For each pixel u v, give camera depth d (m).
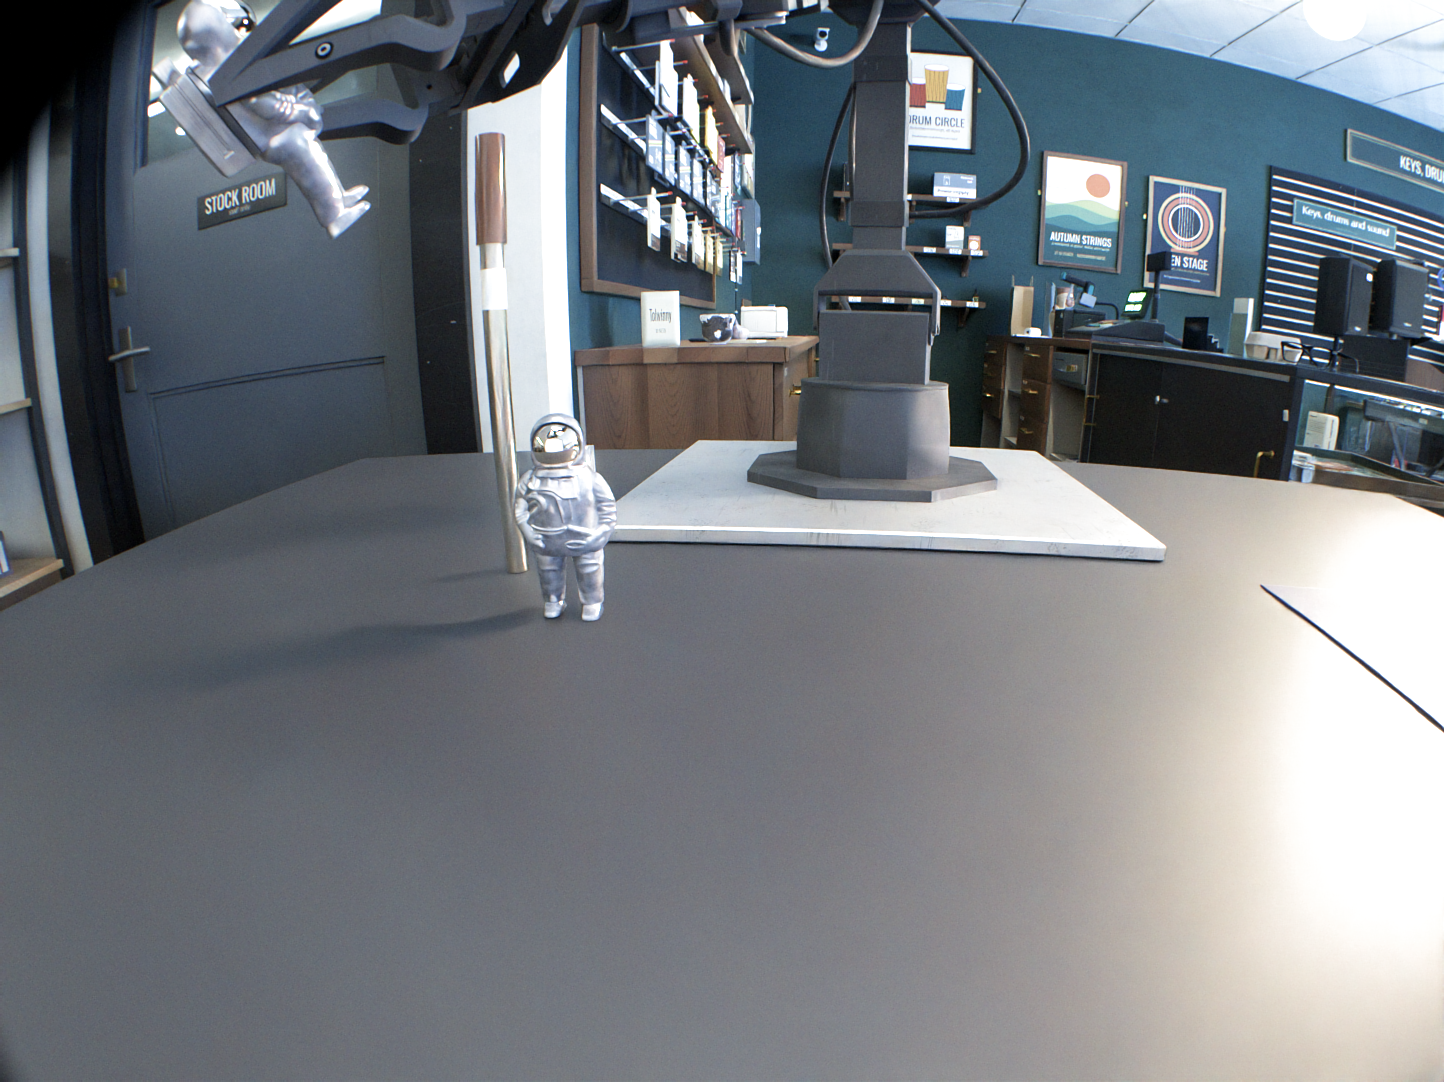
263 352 1.247
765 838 0.206
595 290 1.327
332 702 0.269
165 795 0.202
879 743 0.254
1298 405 1.268
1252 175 3.639
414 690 0.281
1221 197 3.703
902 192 0.529
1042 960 0.163
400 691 0.280
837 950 0.167
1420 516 0.684
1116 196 3.767
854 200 0.540
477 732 0.253
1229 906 0.176
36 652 0.301
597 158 1.263
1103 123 3.596
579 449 0.322
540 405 1.228
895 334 0.568
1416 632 0.354
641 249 1.649
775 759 0.244
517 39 0.213
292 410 1.310
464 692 0.281
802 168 3.799
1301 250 3.786
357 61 0.154
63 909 0.145
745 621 0.354
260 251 1.160
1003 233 3.912
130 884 0.161
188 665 0.294
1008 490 0.593
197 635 0.328
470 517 0.544
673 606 0.371
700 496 0.549
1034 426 3.145
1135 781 0.232
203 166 1.072
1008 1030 0.145
